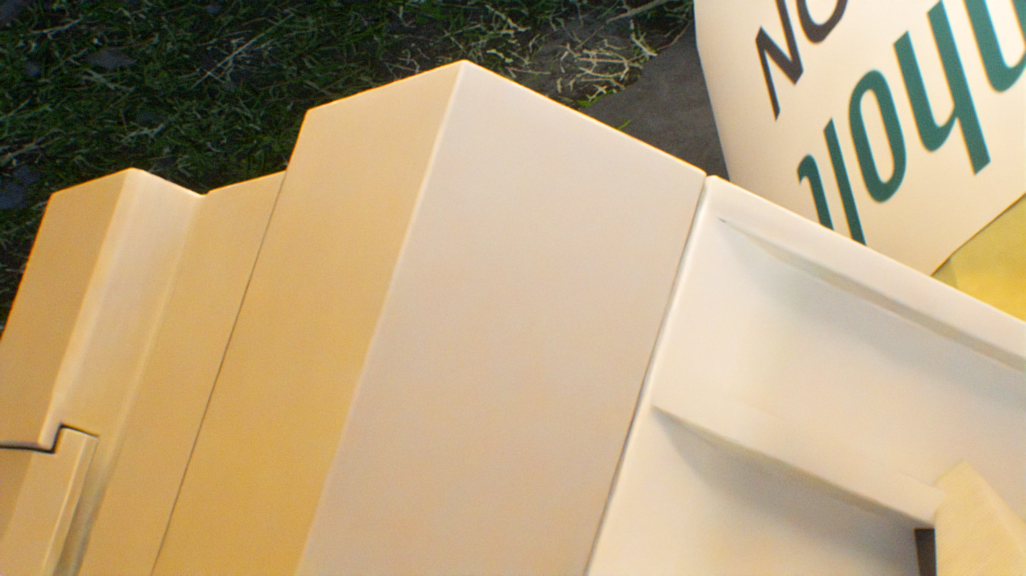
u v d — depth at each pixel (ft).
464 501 0.424
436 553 0.422
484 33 6.794
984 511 0.443
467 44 6.825
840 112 0.802
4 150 6.877
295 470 0.429
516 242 0.429
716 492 0.451
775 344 0.457
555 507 0.430
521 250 0.430
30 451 0.606
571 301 0.433
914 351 0.468
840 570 0.460
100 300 0.606
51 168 6.986
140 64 6.664
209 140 7.007
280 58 6.750
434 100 0.432
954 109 0.753
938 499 0.459
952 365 0.471
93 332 0.605
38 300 0.651
